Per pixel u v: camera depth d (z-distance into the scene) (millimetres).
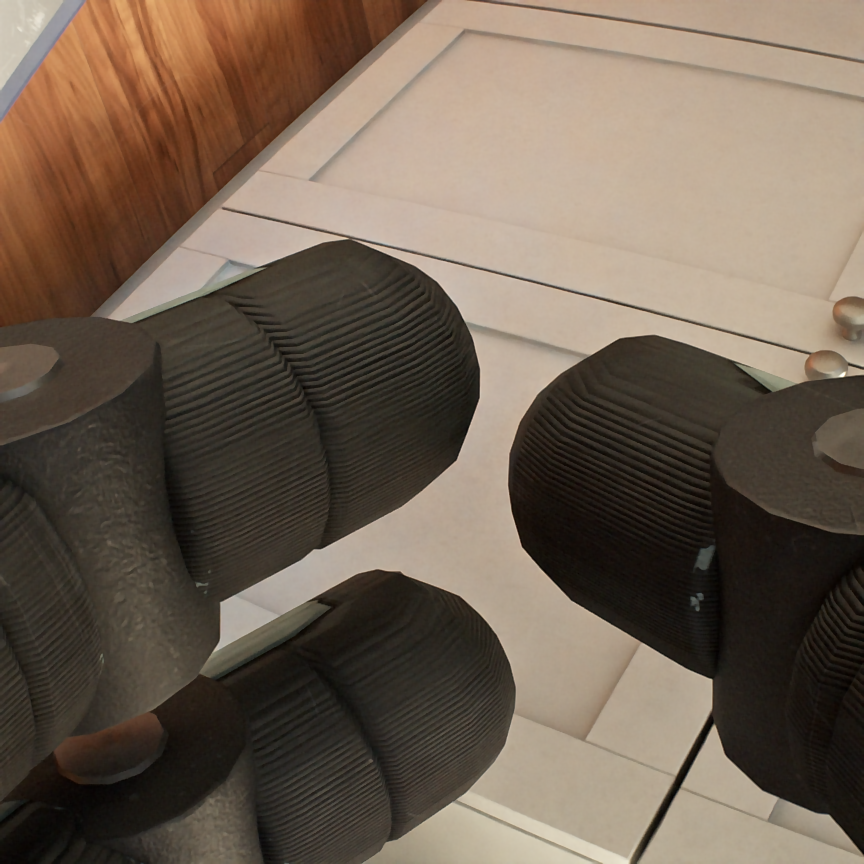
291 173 1153
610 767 696
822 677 76
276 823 94
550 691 745
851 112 1088
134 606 79
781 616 83
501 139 1143
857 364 870
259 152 1321
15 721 68
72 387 77
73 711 74
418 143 1162
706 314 930
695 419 95
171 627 82
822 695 76
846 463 83
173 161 1215
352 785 97
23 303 1103
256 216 1121
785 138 1076
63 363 80
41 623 69
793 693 79
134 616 79
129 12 1104
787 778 88
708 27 1213
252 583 90
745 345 901
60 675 71
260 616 812
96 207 1146
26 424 73
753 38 1187
